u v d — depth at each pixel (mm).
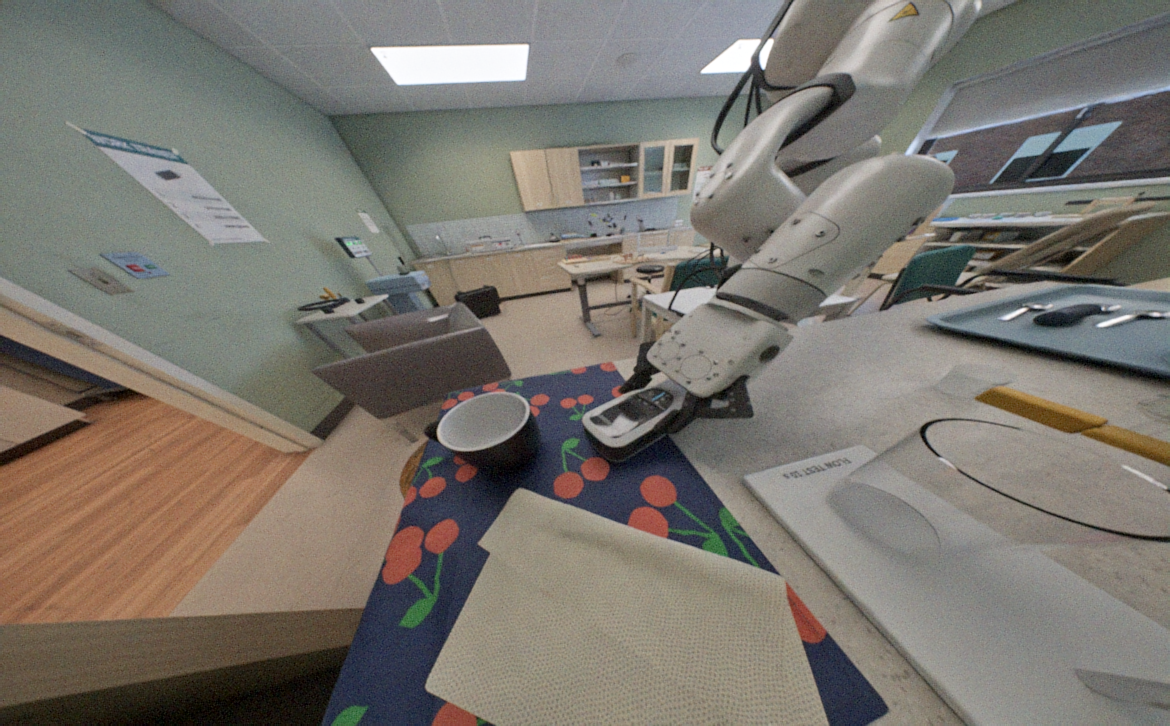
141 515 1132
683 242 3837
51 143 866
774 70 257
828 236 163
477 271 3471
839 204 160
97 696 195
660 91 2876
